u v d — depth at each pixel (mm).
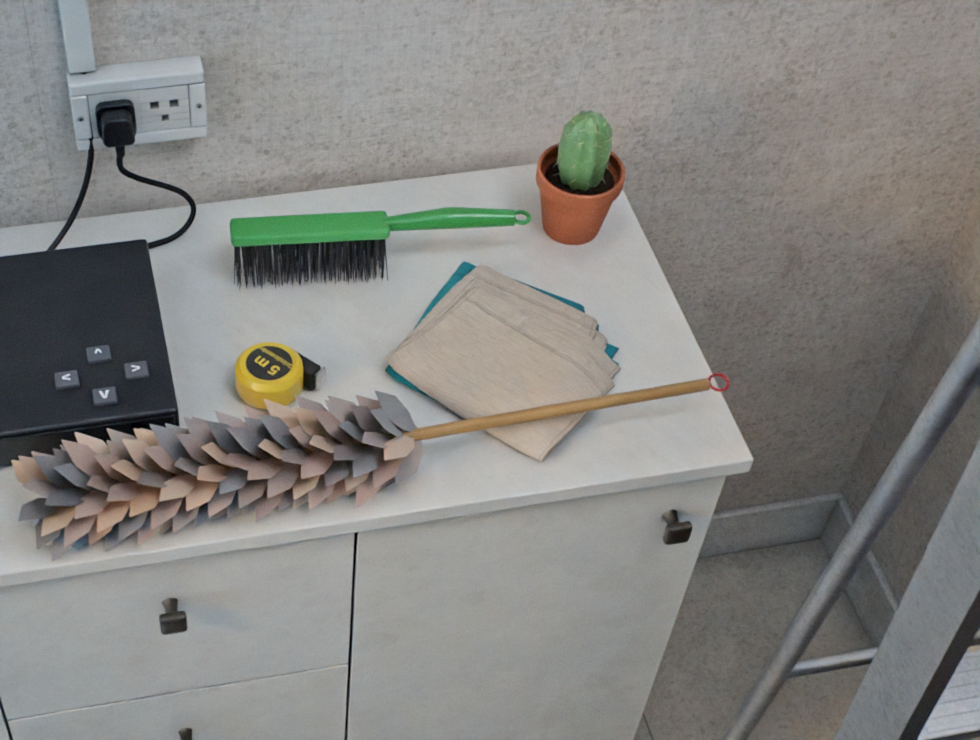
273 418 1243
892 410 2029
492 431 1330
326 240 1418
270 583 1344
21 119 1417
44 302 1365
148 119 1414
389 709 1565
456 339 1377
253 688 1477
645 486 1325
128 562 1256
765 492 2167
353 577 1379
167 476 1239
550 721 1659
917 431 1159
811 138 1644
